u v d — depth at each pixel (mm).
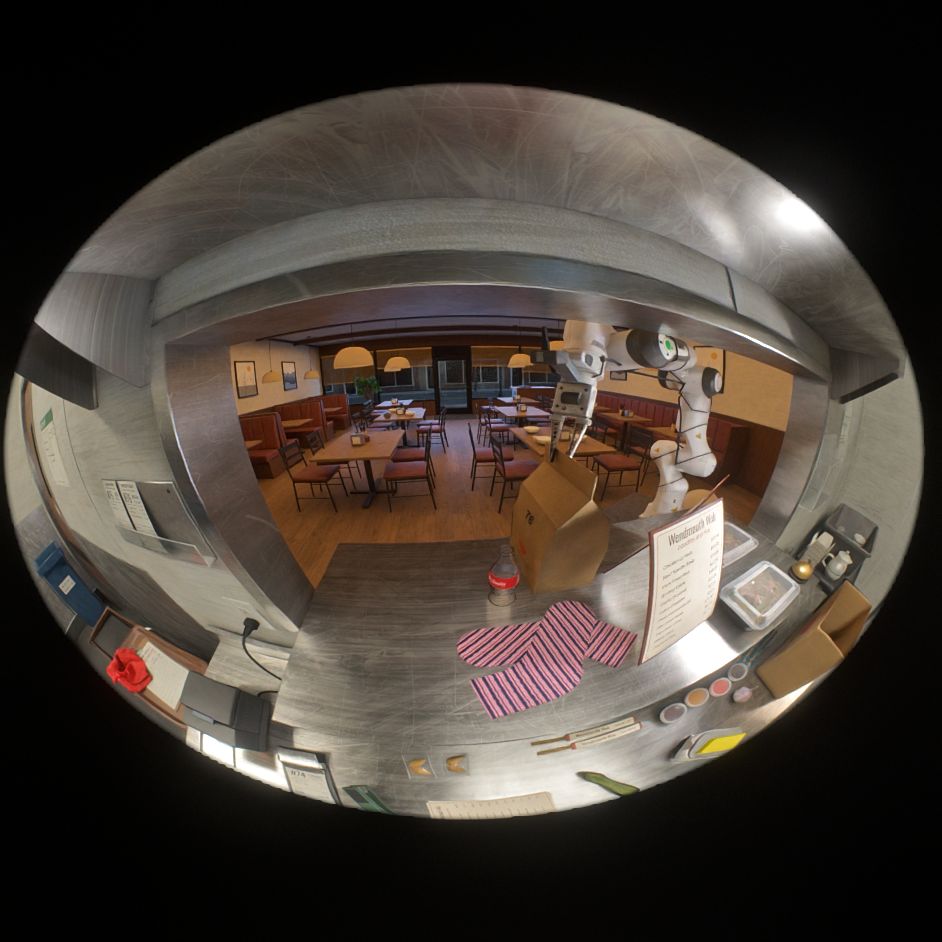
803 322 187
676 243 158
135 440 195
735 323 195
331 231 146
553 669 275
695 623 281
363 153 55
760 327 195
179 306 147
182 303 146
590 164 64
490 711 201
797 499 370
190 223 60
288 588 373
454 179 107
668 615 268
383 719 178
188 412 218
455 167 88
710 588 299
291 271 159
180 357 189
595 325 418
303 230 141
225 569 284
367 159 64
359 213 141
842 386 202
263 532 353
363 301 206
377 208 140
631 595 419
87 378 124
